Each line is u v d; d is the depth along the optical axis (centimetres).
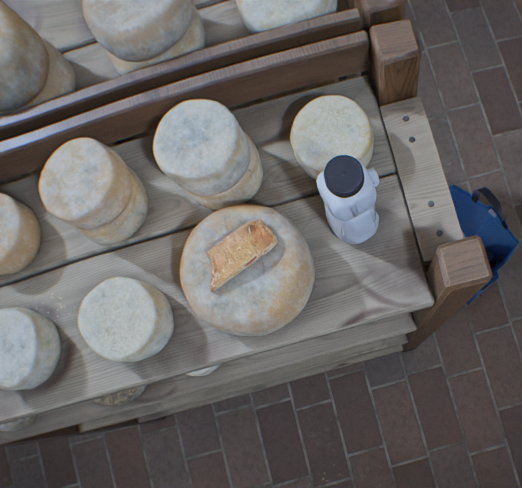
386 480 182.8
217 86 59.0
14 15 56.5
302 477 183.3
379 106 67.4
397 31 57.8
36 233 62.7
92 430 136.2
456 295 59.6
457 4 205.0
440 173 64.9
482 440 184.2
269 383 163.3
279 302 56.3
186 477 183.4
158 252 64.0
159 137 55.2
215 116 55.4
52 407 61.9
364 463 183.5
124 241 64.3
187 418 185.9
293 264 56.8
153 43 57.0
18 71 55.9
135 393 91.9
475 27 203.6
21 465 184.1
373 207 57.7
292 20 61.4
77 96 58.2
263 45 59.0
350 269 63.5
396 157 65.2
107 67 67.3
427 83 200.6
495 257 191.4
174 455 184.4
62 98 58.2
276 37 58.7
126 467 183.9
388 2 58.2
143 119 60.8
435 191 64.6
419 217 64.3
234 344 62.5
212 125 55.3
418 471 183.0
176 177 55.2
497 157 196.9
